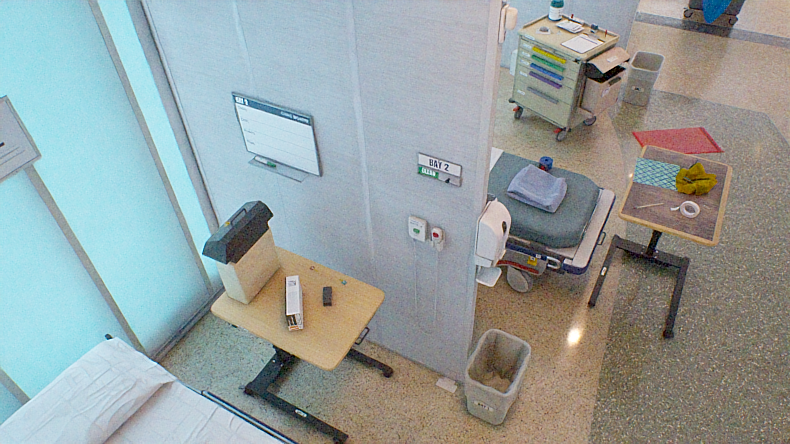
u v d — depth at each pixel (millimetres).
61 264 2735
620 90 5730
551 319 3711
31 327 2700
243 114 2791
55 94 2444
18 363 2698
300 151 2749
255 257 2809
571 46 4610
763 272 3943
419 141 2334
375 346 3602
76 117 2564
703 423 3165
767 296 3791
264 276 2937
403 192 2580
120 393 2565
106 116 2698
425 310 3095
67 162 2594
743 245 4133
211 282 3802
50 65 2385
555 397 3307
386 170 2543
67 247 2735
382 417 3251
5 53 2214
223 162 3179
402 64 2131
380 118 2361
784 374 3368
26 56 2287
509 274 3833
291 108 2602
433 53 2032
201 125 3056
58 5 2335
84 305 2934
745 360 3445
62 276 2762
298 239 3291
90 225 2812
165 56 2831
